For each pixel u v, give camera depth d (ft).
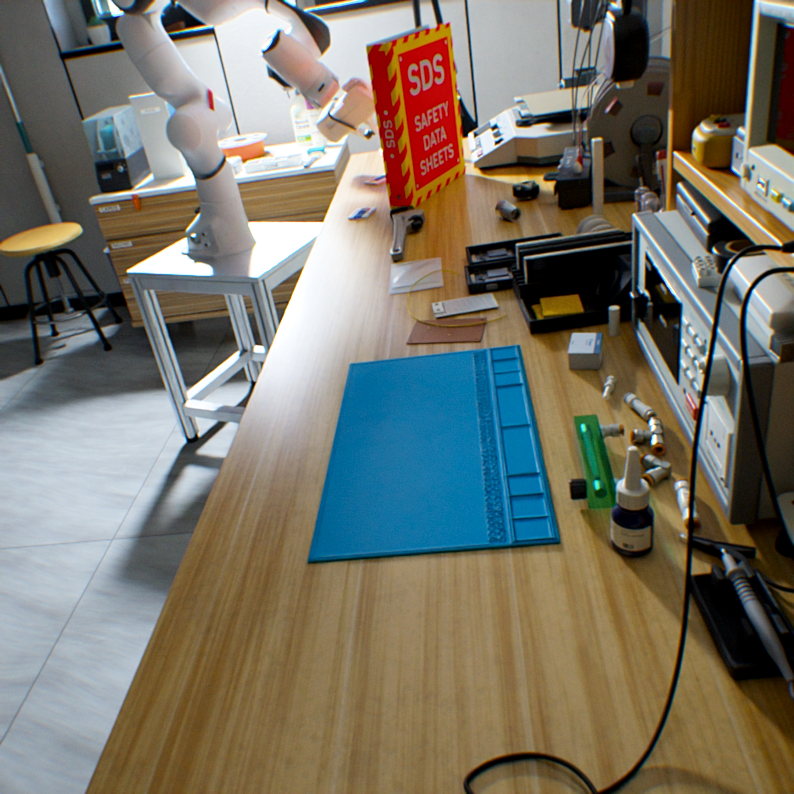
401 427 2.736
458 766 1.581
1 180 10.788
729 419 1.969
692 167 2.532
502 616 1.912
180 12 10.210
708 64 2.586
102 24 9.898
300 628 1.982
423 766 1.593
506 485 2.345
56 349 10.511
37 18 9.697
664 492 2.222
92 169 10.632
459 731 1.651
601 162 3.736
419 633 1.906
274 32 5.657
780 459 1.908
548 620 1.878
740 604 1.812
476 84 9.787
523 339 3.196
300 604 2.058
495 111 9.938
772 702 1.596
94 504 7.072
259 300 6.330
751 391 1.535
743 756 1.506
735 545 1.958
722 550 1.846
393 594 2.036
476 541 2.155
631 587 1.928
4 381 9.841
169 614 2.103
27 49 9.891
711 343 1.640
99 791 1.661
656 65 4.332
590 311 3.282
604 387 2.770
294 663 1.885
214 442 7.702
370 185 5.772
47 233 9.887
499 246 4.109
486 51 9.586
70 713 5.002
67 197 10.856
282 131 10.223
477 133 6.201
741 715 1.581
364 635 1.928
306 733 1.706
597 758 1.549
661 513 2.147
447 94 5.251
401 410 2.838
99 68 9.956
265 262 6.493
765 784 1.452
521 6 9.311
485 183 5.330
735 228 2.323
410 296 3.785
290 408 2.996
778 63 1.927
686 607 1.647
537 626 1.867
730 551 1.941
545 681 1.727
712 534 2.045
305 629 1.977
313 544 2.253
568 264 3.342
